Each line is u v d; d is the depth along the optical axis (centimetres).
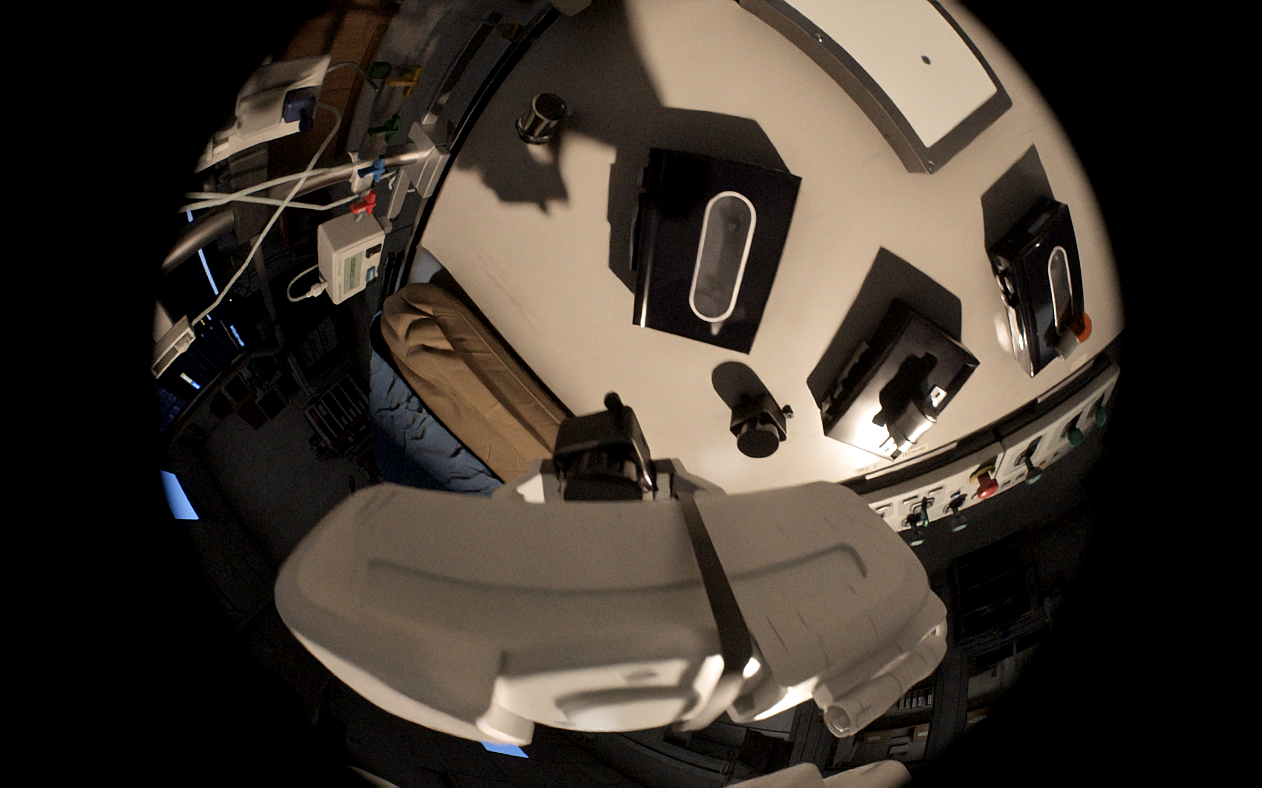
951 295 13.1
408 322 23.6
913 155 8.7
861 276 15.6
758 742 78.3
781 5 6.0
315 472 225.7
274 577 104.7
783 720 283.2
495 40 57.9
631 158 16.3
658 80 12.6
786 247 16.6
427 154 19.7
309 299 127.4
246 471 135.9
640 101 13.7
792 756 97.0
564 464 12.3
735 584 6.4
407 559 5.4
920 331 13.2
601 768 145.1
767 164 14.0
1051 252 5.2
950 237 11.2
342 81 53.4
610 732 204.2
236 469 122.3
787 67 9.8
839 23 5.6
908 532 138.8
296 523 169.3
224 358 34.4
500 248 23.4
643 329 23.9
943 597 136.8
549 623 5.0
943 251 12.0
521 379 29.1
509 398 27.7
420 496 8.1
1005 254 8.3
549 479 12.5
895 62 5.6
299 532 167.9
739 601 5.8
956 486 20.3
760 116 12.3
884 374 15.8
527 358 30.5
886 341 15.4
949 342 12.5
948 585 141.4
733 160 12.3
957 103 5.0
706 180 13.4
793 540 7.5
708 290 18.4
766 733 271.3
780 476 28.8
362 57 50.1
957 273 12.1
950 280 12.7
